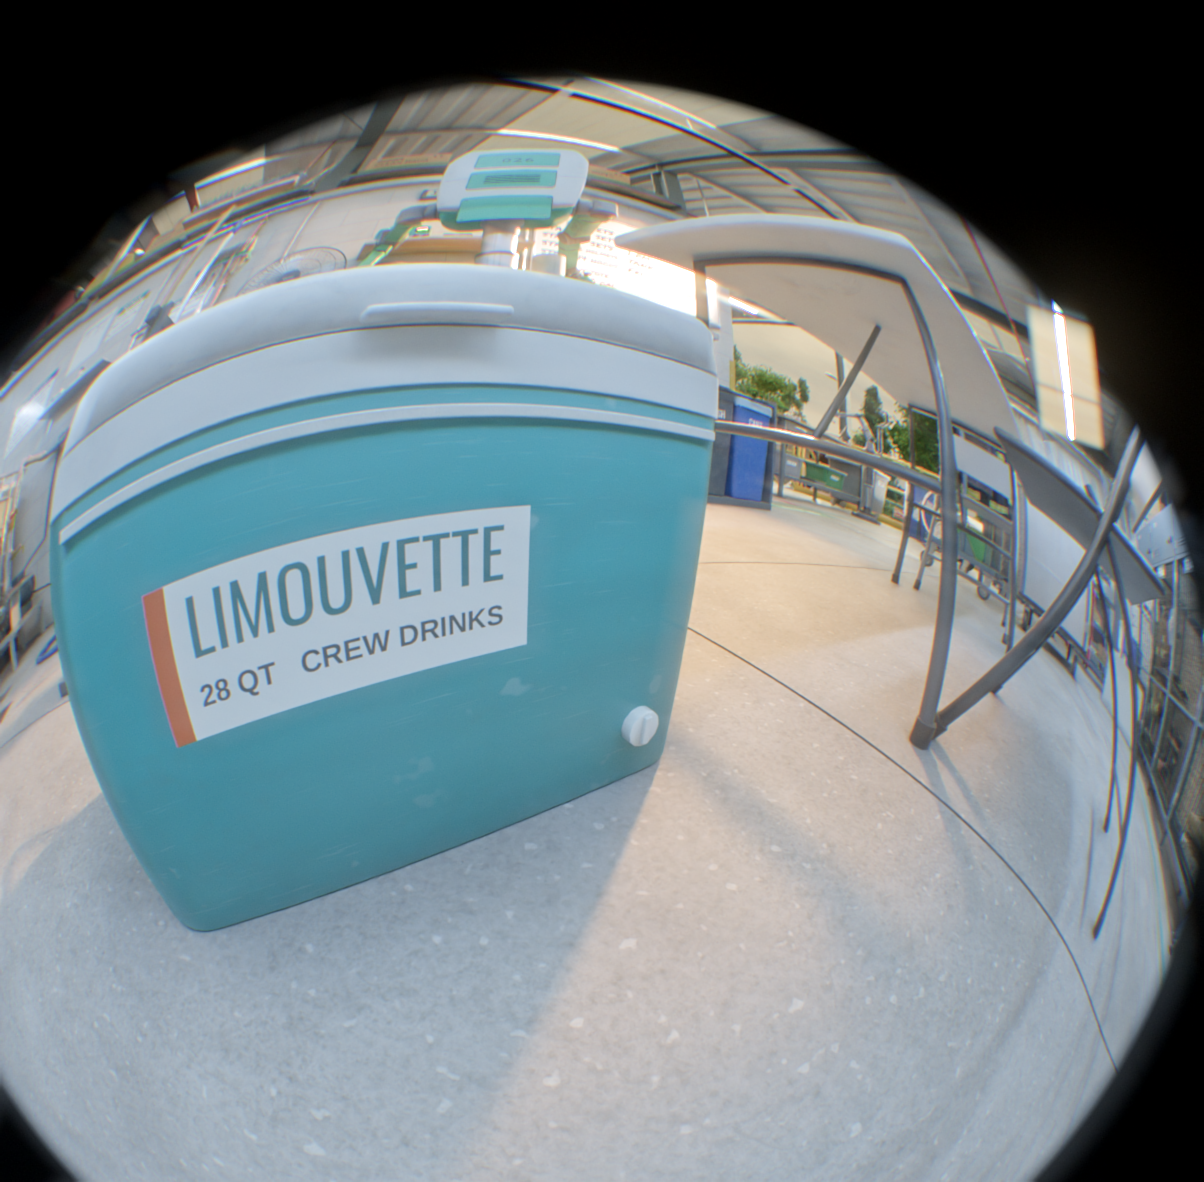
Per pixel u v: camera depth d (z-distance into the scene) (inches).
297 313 4.22
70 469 2.50
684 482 10.98
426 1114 6.63
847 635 28.66
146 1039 5.43
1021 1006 5.36
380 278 4.59
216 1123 4.45
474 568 9.12
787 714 19.33
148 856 7.44
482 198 18.76
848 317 17.62
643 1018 8.86
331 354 5.24
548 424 8.36
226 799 8.26
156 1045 5.48
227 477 5.52
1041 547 40.74
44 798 10.71
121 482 3.94
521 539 9.36
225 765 7.97
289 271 25.98
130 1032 5.23
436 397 6.89
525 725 12.05
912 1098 5.18
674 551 11.97
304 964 9.20
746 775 15.84
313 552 7.17
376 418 6.47
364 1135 5.85
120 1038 4.76
